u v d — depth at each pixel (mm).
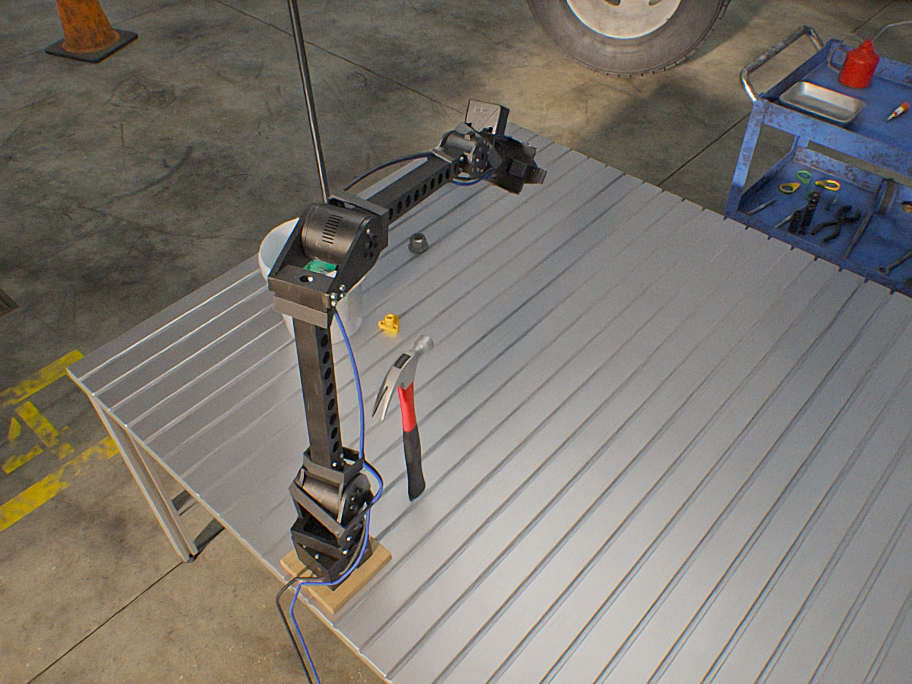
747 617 1180
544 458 1374
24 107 3772
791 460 1367
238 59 4113
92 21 4078
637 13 3852
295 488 1105
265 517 1304
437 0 4633
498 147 1349
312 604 1187
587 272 1725
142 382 1506
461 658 1139
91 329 2692
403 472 1357
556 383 1497
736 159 3412
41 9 4579
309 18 4467
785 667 1115
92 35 4106
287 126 3632
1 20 4475
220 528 2141
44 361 2587
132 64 4081
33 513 2179
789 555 1252
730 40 4233
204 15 4505
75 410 2439
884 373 1510
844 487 1328
